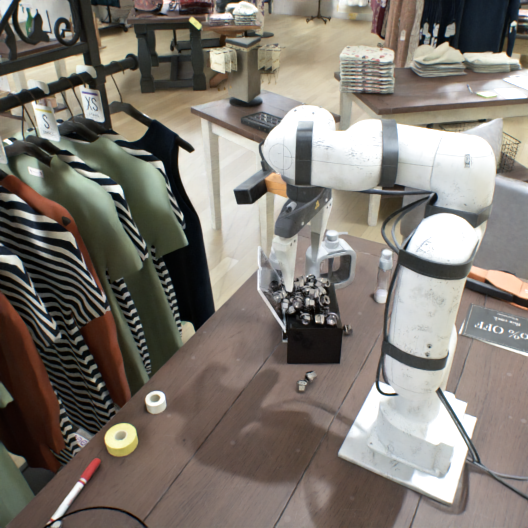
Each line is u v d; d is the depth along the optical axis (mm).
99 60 1245
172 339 1457
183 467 945
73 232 1037
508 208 2073
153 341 1526
